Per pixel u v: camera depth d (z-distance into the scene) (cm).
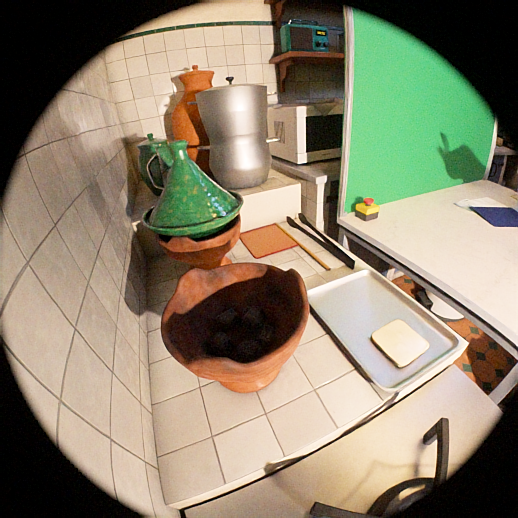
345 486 34.4
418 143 99.5
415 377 41.8
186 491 31.7
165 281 75.1
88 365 27.1
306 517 31.2
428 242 81.1
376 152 93.3
